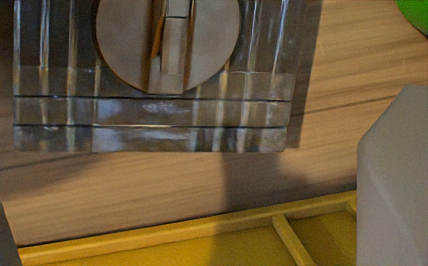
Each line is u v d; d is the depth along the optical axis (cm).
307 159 29.4
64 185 27.1
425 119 5.3
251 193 29.4
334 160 29.8
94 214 28.0
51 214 27.5
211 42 21.0
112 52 20.4
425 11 24.5
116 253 26.6
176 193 28.5
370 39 27.7
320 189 30.2
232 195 29.2
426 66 28.9
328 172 30.0
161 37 19.7
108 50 20.3
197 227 27.0
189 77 21.3
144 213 28.5
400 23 27.7
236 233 27.4
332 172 30.0
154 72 20.7
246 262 25.5
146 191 28.1
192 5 19.1
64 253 26.0
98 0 19.7
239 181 29.0
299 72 27.5
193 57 21.1
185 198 28.7
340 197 28.3
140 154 27.3
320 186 30.2
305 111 28.4
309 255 24.7
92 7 19.9
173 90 21.1
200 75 21.4
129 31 20.2
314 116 28.6
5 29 23.9
